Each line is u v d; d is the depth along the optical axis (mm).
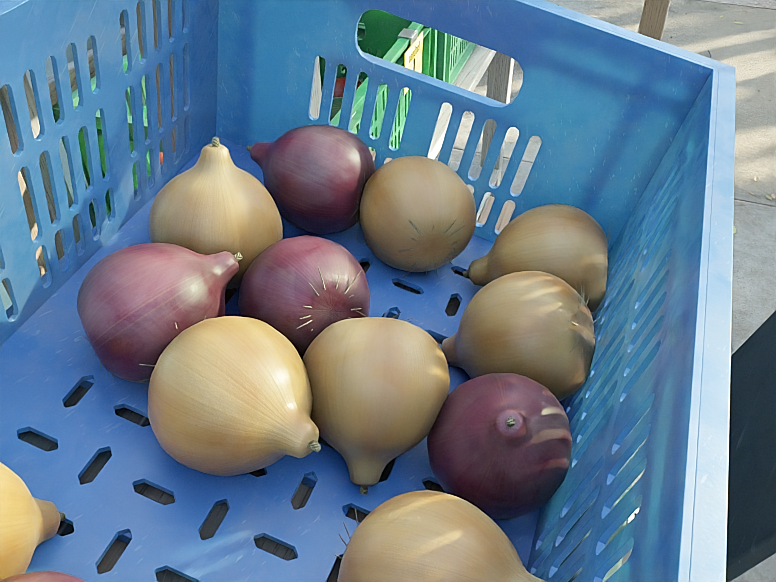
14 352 357
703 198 283
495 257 418
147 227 432
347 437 318
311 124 470
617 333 345
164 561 303
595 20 375
